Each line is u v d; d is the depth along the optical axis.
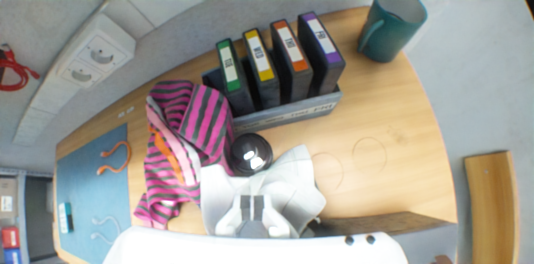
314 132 0.232
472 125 0.150
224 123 0.218
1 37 0.155
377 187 0.179
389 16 0.116
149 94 0.279
